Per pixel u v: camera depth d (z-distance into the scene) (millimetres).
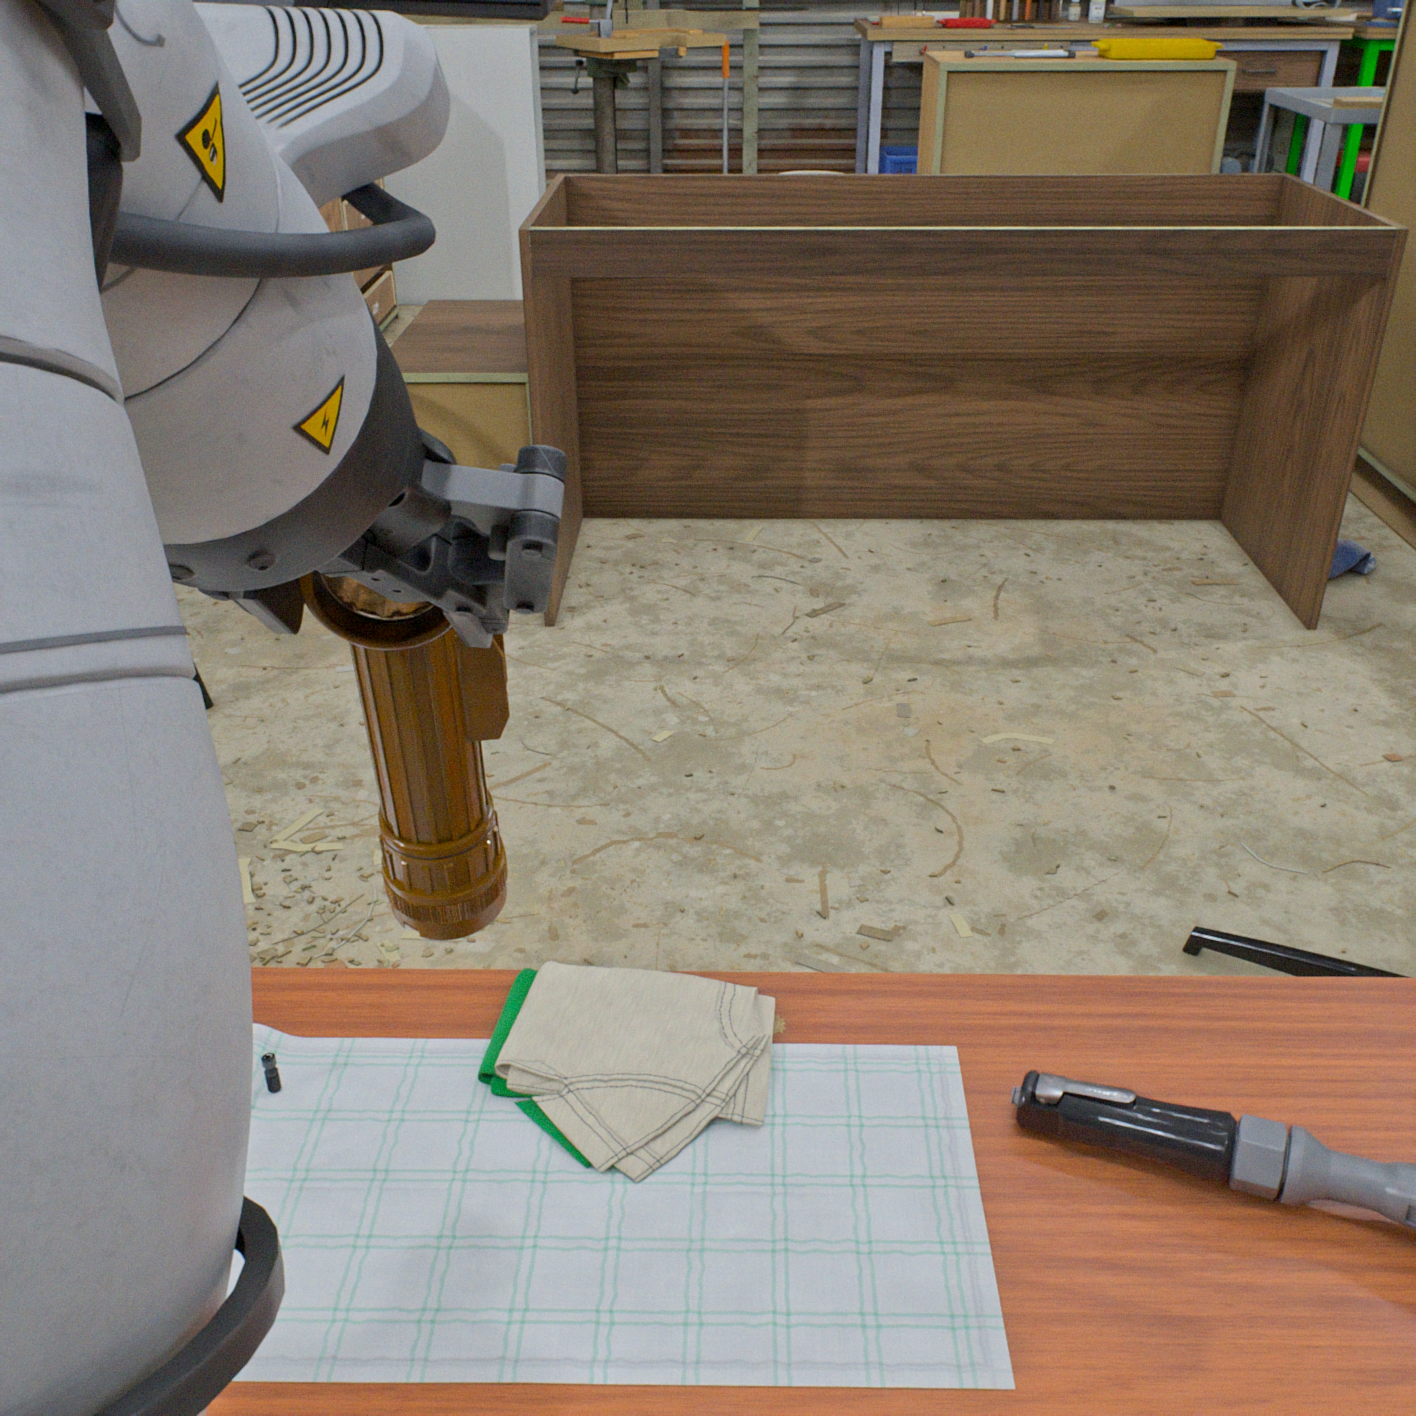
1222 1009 865
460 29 4612
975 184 2865
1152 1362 654
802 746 2340
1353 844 2086
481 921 550
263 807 2185
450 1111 792
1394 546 3075
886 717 2424
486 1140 773
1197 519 3212
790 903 1966
